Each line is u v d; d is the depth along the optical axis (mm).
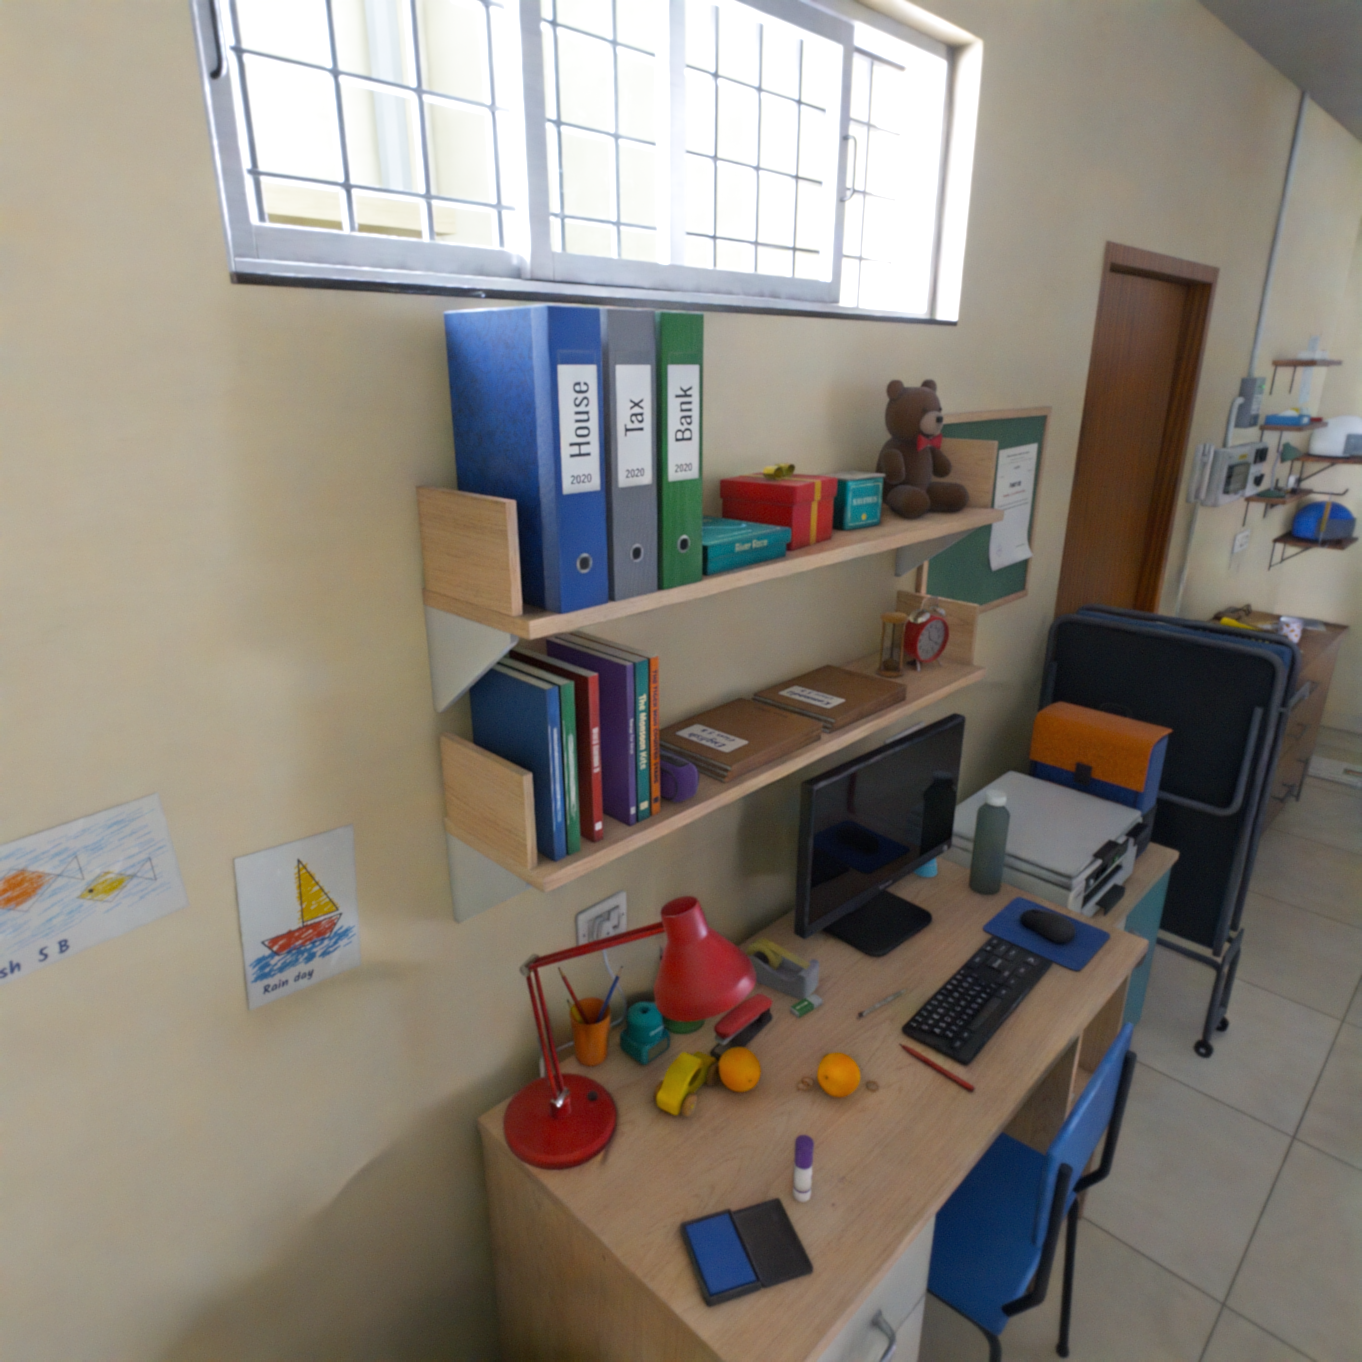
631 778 1225
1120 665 2445
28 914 926
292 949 1150
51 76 790
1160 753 2285
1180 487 3286
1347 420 4287
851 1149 1332
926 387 1684
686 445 1118
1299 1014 2715
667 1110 1381
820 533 1454
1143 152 2410
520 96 1180
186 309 904
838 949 1787
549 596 1046
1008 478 2250
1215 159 2791
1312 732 3934
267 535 1012
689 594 1190
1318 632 3782
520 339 974
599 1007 1515
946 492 1730
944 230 1910
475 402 1059
